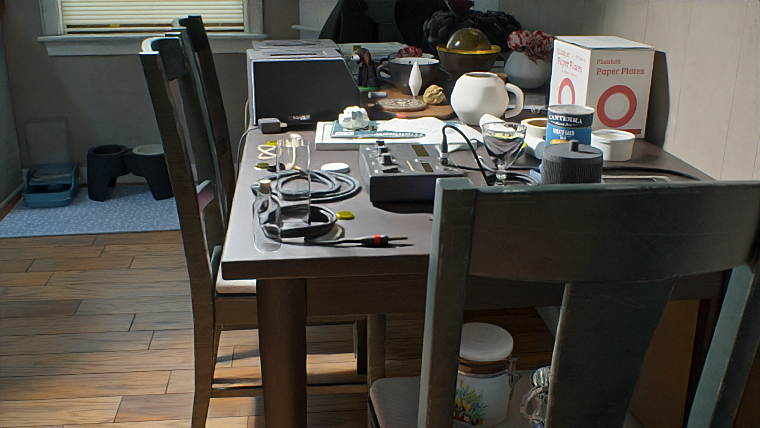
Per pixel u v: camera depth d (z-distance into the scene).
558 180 1.246
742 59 1.398
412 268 1.104
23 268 2.924
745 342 0.847
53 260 2.999
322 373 2.242
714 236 0.756
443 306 0.778
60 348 2.357
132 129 3.886
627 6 1.876
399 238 1.132
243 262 1.073
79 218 3.436
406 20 3.061
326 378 2.217
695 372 1.341
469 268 0.769
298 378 1.198
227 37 3.740
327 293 1.166
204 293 1.710
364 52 2.158
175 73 1.823
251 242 1.135
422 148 1.445
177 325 2.509
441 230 0.733
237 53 3.817
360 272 1.097
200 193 1.892
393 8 3.056
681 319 1.657
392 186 1.286
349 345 2.398
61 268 2.928
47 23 3.650
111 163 3.612
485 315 2.598
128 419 2.014
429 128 1.734
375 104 2.014
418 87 2.040
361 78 2.204
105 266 2.951
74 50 3.707
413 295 1.183
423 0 3.019
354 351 2.315
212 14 3.759
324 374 2.237
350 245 1.127
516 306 1.210
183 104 1.903
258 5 3.733
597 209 0.716
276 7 3.762
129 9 3.702
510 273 0.760
